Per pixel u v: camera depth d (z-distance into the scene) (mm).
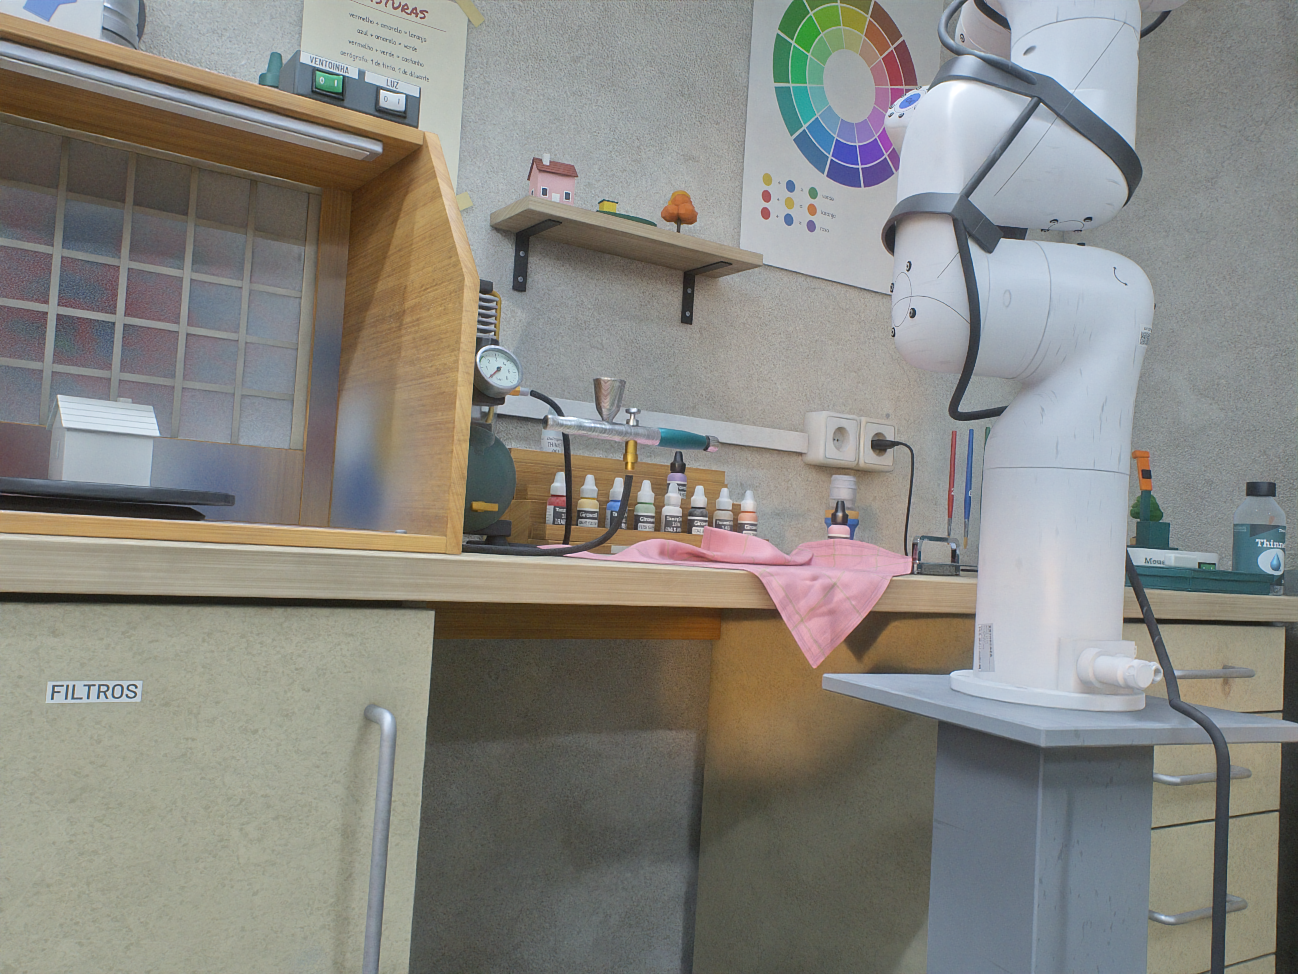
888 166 1887
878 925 1327
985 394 2031
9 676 612
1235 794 1307
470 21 1460
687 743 1656
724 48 1695
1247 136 1870
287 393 1007
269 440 999
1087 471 727
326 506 1014
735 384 1707
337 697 712
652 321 1621
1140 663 681
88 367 918
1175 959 1237
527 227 1464
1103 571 728
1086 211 763
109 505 734
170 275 953
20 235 892
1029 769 708
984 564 766
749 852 1532
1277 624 1768
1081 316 731
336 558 697
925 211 727
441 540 789
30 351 895
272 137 857
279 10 1324
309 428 1006
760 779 1524
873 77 1866
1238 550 1434
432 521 816
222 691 673
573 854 1547
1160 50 2015
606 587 808
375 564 711
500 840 1484
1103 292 732
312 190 1019
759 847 1515
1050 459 731
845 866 1379
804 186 1781
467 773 1457
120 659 642
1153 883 1215
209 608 669
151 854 651
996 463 760
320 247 1012
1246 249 1855
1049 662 724
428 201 870
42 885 621
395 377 901
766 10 1737
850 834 1376
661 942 1630
